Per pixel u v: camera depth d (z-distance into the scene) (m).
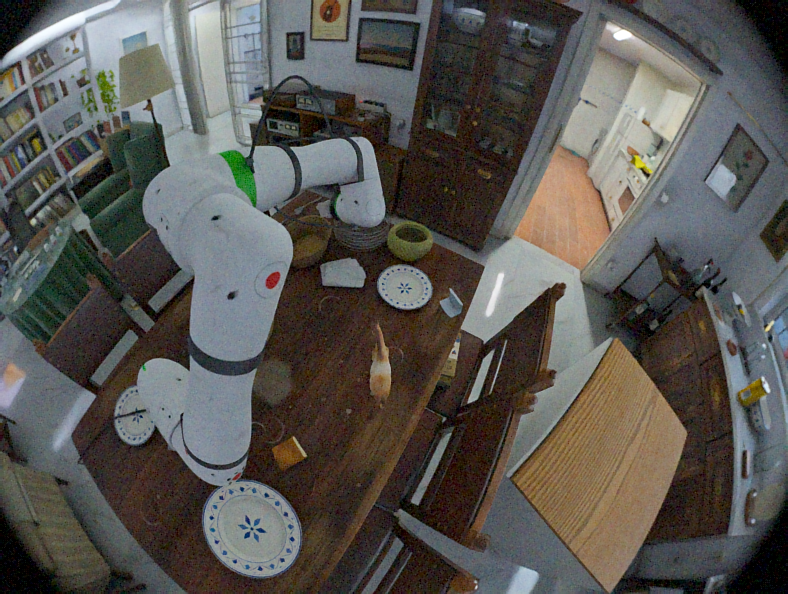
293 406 0.662
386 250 1.045
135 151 1.219
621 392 0.743
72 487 0.623
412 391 0.731
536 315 0.789
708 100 0.676
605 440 0.635
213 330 0.250
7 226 0.591
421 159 1.852
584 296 2.106
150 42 1.975
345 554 0.621
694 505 0.511
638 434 0.641
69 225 0.978
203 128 3.189
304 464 0.575
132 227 1.460
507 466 0.647
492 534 0.877
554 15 0.794
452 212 2.053
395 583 0.430
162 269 0.842
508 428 0.533
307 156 0.468
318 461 0.586
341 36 1.654
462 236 2.170
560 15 0.777
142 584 0.463
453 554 0.941
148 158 1.339
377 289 0.929
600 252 2.002
